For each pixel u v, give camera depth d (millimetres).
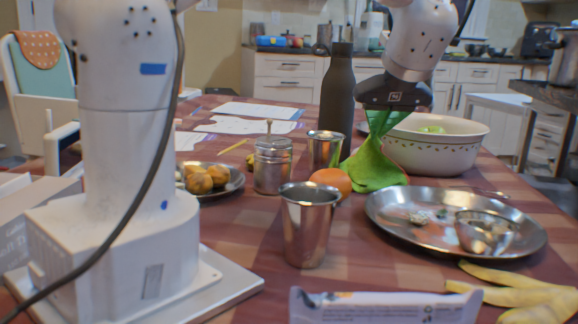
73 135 705
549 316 416
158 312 380
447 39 559
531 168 1629
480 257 504
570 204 1149
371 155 774
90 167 366
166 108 373
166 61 359
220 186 714
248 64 3206
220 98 1578
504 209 658
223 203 662
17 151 3172
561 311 421
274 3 3462
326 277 475
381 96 659
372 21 3347
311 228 467
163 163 380
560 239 597
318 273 482
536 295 439
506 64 3445
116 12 323
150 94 353
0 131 3148
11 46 1593
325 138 803
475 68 3397
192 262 411
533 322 407
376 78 656
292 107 1540
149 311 373
